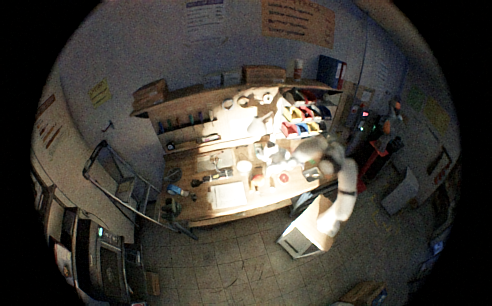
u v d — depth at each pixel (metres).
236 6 0.555
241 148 1.540
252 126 0.989
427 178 1.097
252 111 1.301
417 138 1.384
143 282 0.804
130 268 0.875
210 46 0.784
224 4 0.523
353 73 1.146
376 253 1.180
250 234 1.733
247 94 1.158
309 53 0.953
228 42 0.793
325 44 0.870
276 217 1.890
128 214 1.528
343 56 0.973
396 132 2.088
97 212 0.871
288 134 1.403
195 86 0.952
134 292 0.656
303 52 0.943
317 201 1.065
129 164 1.314
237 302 1.064
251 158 1.438
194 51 0.778
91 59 0.344
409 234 1.075
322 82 1.102
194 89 0.897
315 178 1.244
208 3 0.486
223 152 1.472
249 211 1.734
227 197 1.139
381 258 1.074
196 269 1.361
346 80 1.220
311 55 0.970
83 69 0.341
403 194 1.244
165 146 1.302
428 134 0.977
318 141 0.646
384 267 0.924
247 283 1.260
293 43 0.869
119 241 0.814
